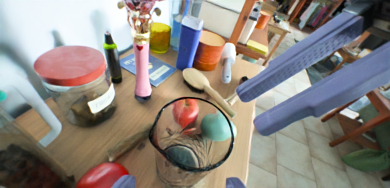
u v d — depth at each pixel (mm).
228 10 698
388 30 97
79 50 240
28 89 277
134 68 418
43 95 308
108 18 378
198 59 467
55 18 270
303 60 113
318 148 1377
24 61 254
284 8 6033
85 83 215
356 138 1316
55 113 284
